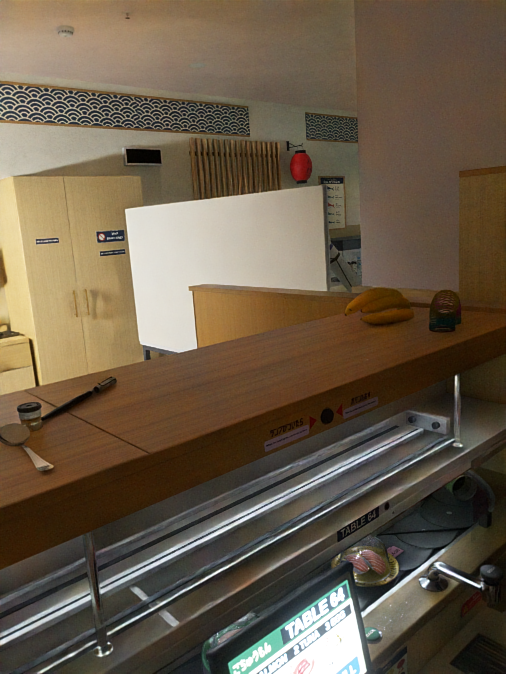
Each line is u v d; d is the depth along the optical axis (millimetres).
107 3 3092
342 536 1005
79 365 4303
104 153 4826
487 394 1668
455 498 1574
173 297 3853
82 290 4254
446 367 1276
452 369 1294
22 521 672
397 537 1407
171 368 1243
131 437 847
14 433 869
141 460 772
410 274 2545
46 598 898
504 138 2131
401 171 2485
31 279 3996
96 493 732
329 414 1010
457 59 2211
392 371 1139
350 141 6848
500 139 2143
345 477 1242
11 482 719
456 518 1473
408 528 1442
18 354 4043
